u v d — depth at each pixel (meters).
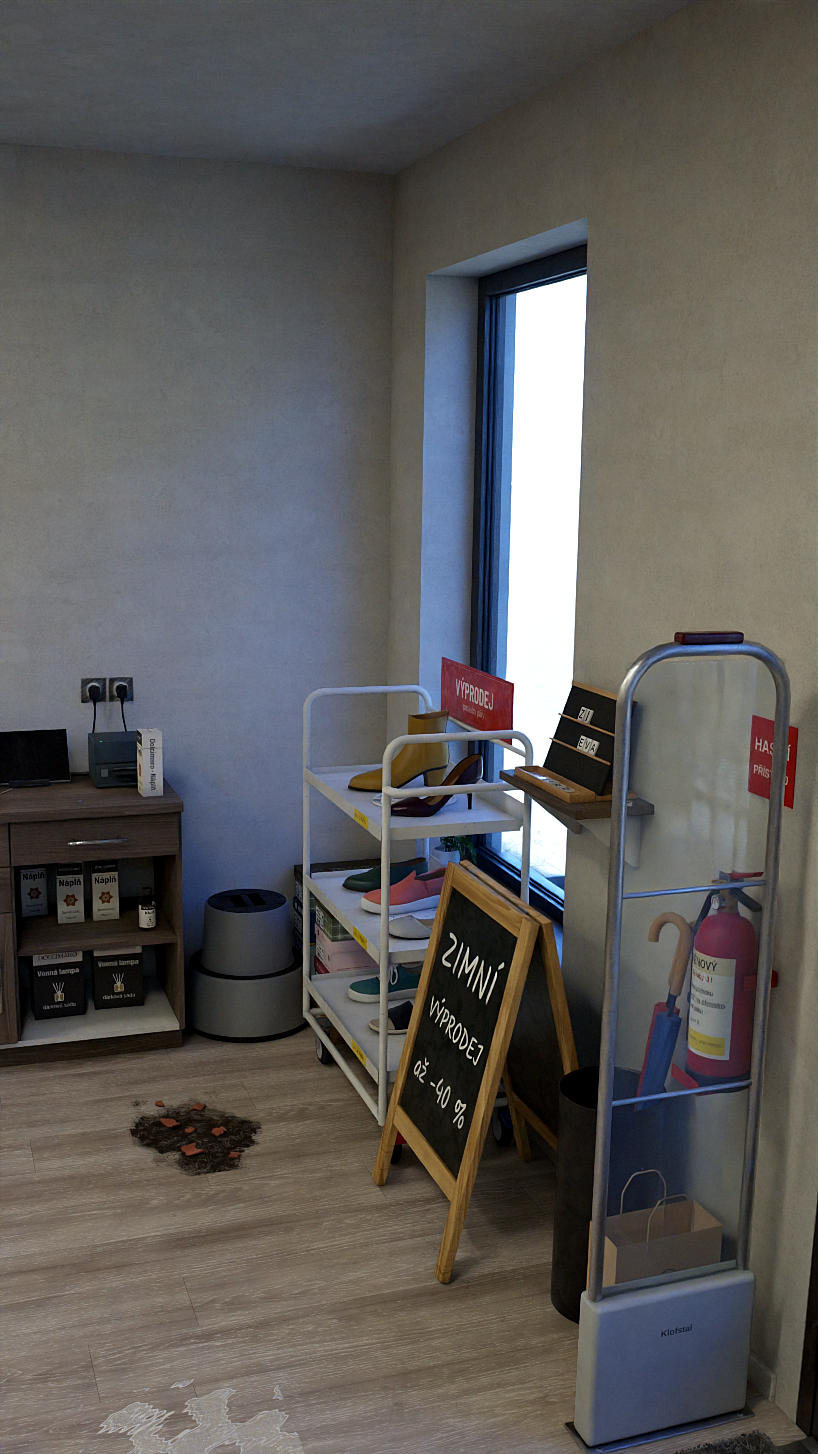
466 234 3.885
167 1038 4.275
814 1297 2.529
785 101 2.443
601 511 3.198
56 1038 4.106
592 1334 2.484
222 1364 2.759
